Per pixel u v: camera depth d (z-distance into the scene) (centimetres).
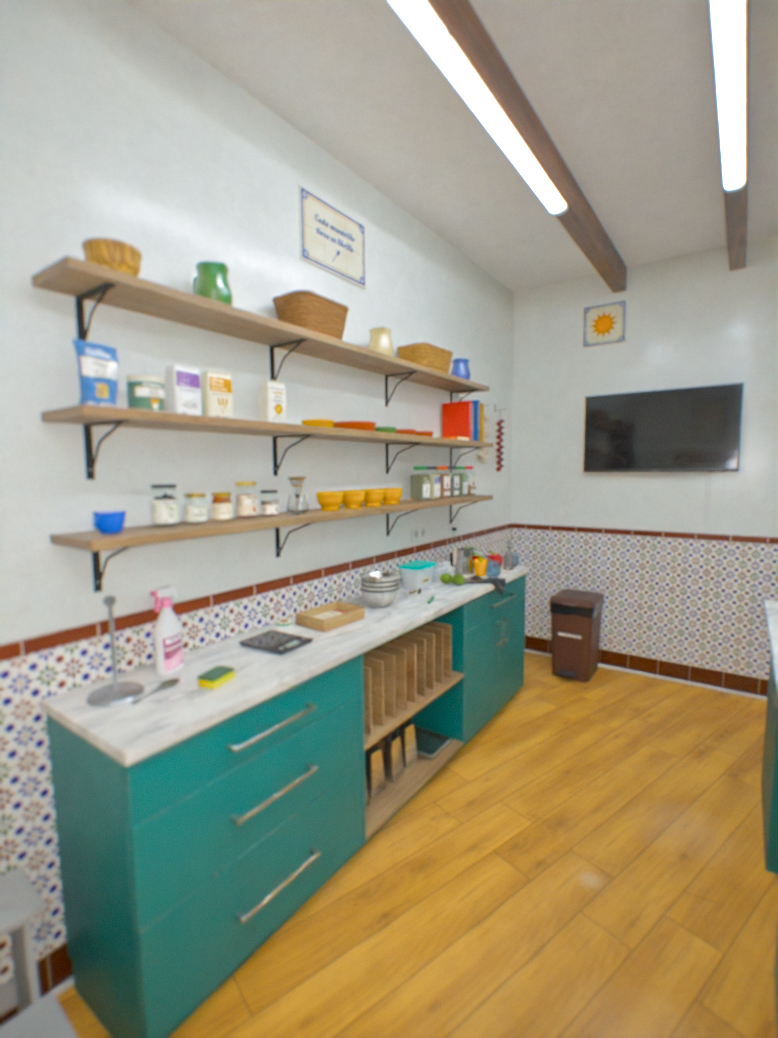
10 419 131.7
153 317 162.1
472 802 230.7
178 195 166.9
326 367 229.7
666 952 157.1
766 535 322.0
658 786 240.4
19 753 136.4
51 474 140.3
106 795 122.2
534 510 409.4
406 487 289.0
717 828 211.4
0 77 125.9
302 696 161.0
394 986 147.9
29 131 131.6
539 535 408.0
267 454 203.8
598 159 229.8
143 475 162.0
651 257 337.9
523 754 269.3
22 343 133.1
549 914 171.6
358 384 249.1
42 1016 116.9
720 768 253.9
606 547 378.9
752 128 208.5
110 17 146.4
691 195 260.6
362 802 190.6
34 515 137.4
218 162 178.5
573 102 193.5
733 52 147.1
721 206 271.7
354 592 253.4
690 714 310.4
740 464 326.8
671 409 340.3
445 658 252.3
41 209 134.9
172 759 124.2
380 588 225.1
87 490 148.3
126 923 122.2
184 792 127.4
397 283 272.0
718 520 336.5
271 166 198.0
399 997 144.7
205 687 146.2
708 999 142.7
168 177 163.7
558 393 390.3
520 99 185.8
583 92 188.3
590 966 153.1
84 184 143.3
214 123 176.4
